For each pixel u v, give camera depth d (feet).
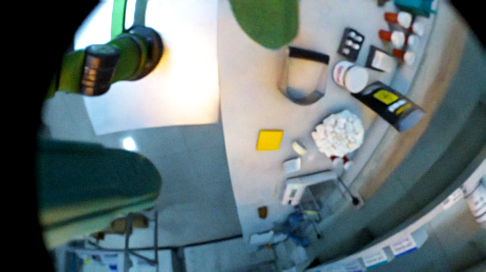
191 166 5.084
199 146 4.605
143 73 0.872
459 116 0.720
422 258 1.234
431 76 0.884
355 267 1.827
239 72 0.973
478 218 0.375
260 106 1.259
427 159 1.219
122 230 4.256
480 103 0.432
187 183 5.635
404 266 1.510
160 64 0.984
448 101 0.797
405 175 1.560
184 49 0.988
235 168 1.741
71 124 1.660
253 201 2.447
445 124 0.910
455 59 0.512
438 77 0.807
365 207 2.362
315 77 1.181
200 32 0.924
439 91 0.862
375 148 1.972
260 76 1.049
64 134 1.587
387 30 0.849
